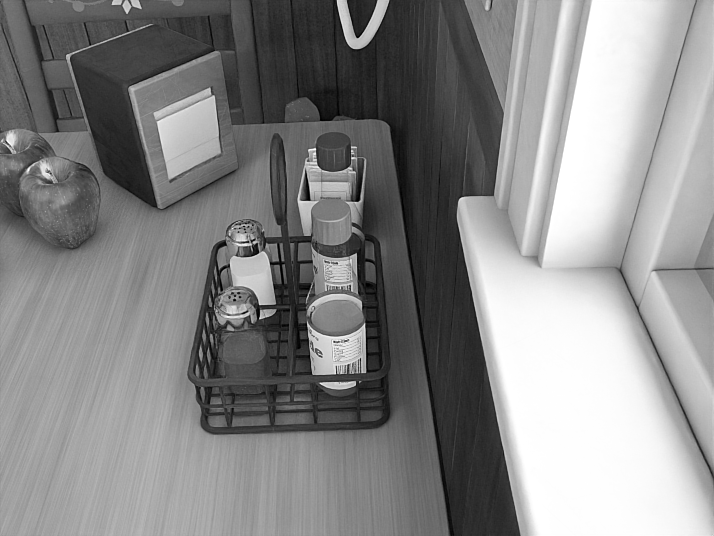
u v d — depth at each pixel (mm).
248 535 487
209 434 552
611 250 426
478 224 470
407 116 1544
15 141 753
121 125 732
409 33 1425
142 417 566
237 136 899
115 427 559
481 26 632
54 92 1731
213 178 812
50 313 661
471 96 666
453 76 800
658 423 345
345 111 1771
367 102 1755
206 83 746
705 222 371
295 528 490
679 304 369
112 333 639
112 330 641
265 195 798
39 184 682
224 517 497
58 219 687
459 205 493
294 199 790
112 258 720
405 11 1520
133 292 680
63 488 519
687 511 309
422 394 576
